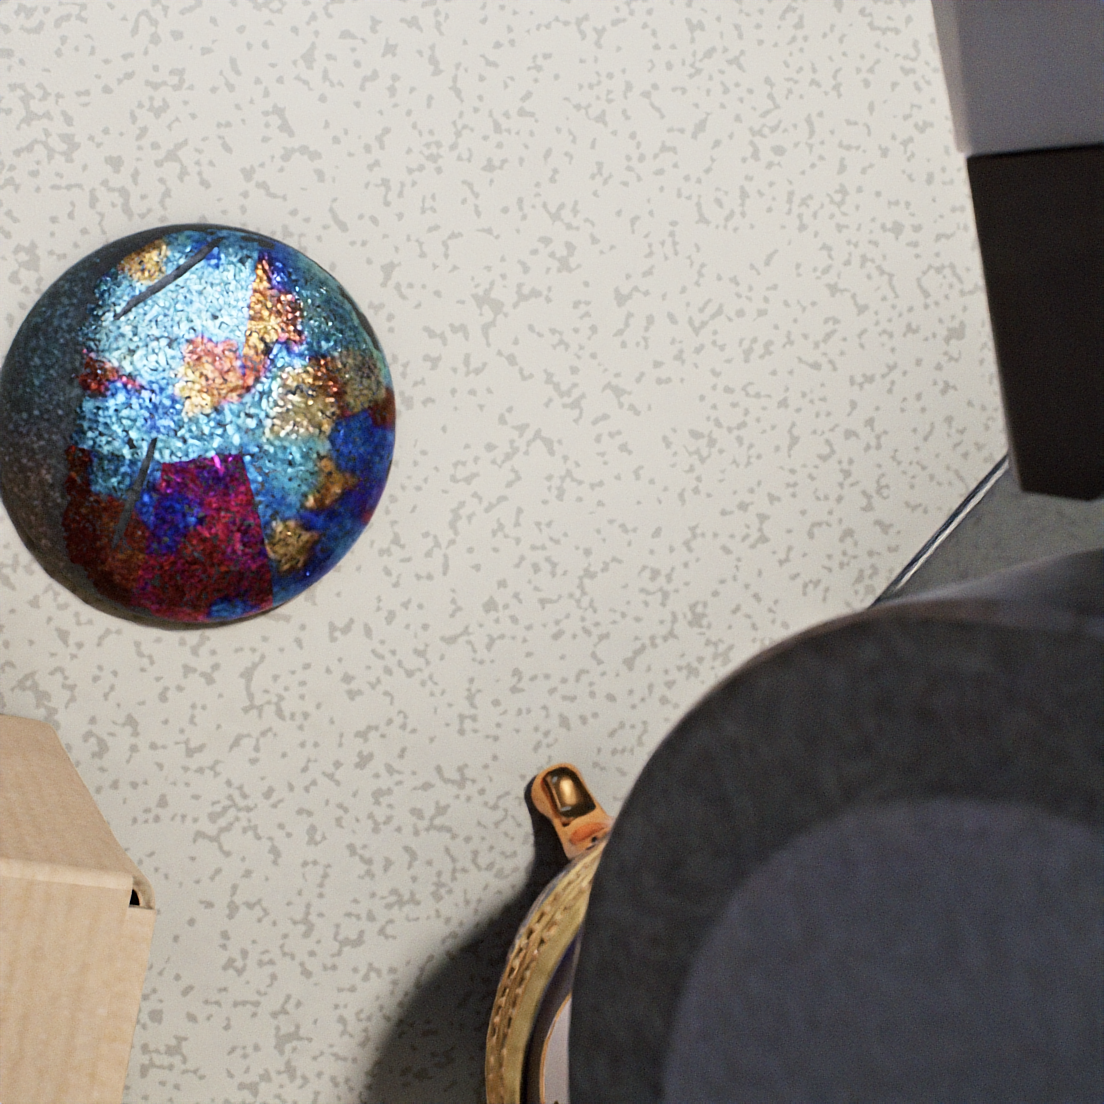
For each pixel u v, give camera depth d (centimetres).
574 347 29.2
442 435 28.7
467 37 28.0
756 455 30.4
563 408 29.2
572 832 29.1
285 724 28.4
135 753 27.7
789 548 30.8
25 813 21.4
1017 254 5.4
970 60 5.4
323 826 28.8
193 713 27.9
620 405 29.5
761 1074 5.2
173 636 27.7
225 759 28.2
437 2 27.8
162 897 28.1
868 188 30.5
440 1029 29.9
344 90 27.5
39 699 27.2
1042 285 5.4
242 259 26.6
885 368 31.0
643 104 29.0
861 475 31.1
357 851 29.0
